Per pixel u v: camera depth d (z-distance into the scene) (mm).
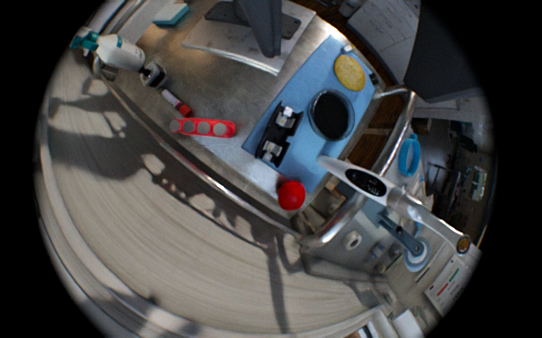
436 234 286
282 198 214
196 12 135
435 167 1384
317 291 191
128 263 60
